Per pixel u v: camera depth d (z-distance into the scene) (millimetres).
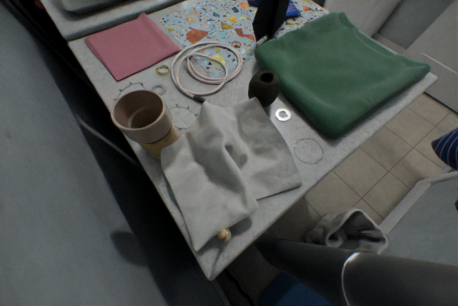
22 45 675
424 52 1599
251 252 1140
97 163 590
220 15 572
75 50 489
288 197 339
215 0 604
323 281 333
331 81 439
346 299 271
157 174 352
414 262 213
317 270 356
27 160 337
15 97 430
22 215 265
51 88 654
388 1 1512
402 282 197
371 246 944
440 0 1508
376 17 1605
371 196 1308
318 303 795
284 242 643
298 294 891
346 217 953
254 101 351
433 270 186
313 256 391
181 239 943
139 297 379
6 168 290
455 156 272
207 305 717
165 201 332
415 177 1377
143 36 516
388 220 1202
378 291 218
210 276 286
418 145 1491
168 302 469
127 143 1209
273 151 352
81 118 726
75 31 525
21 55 611
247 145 380
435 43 1524
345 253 311
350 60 478
